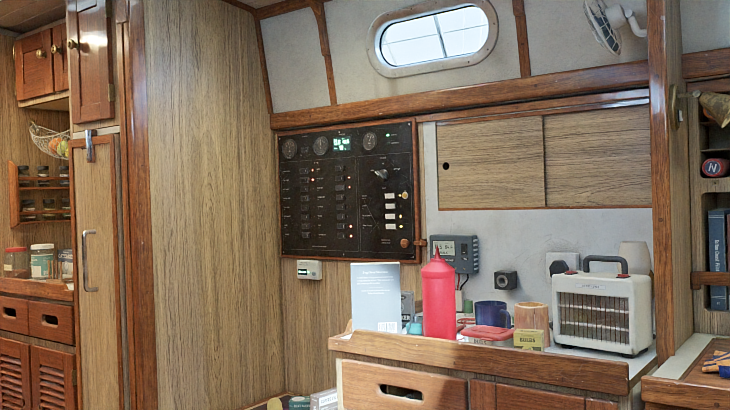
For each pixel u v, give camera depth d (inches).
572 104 67.13
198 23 83.24
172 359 79.05
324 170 87.62
